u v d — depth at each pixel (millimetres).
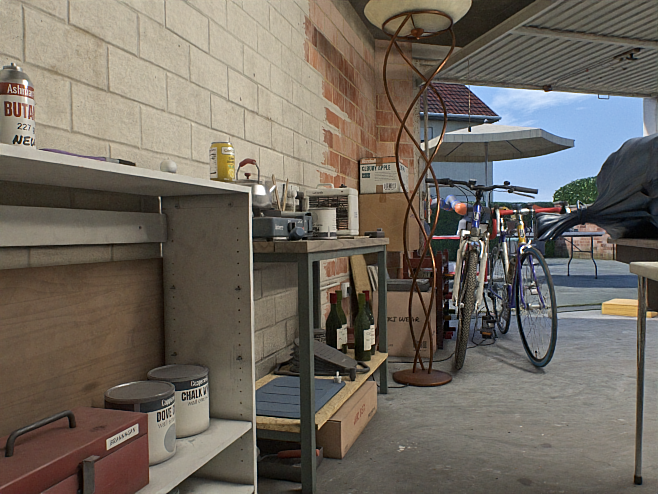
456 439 1970
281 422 1610
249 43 2121
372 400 2224
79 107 1269
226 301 1485
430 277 3532
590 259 14147
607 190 1364
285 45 2470
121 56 1410
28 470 840
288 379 2069
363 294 2376
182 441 1334
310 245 1546
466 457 1811
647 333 3920
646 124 5220
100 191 1332
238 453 1483
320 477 1680
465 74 4378
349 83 3484
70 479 908
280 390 1902
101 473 977
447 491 1575
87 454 945
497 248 3855
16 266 1101
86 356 1261
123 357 1382
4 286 1057
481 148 9158
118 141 1396
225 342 1489
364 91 3855
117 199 1390
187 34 1706
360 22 3769
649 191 1192
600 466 1724
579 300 5853
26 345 1104
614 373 2841
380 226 3597
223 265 1486
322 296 2926
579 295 6301
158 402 1201
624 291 6637
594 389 2561
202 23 1792
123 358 1382
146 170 1043
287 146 2479
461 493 1561
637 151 1297
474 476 1669
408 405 2370
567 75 4479
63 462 894
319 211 1914
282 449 1842
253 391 1471
